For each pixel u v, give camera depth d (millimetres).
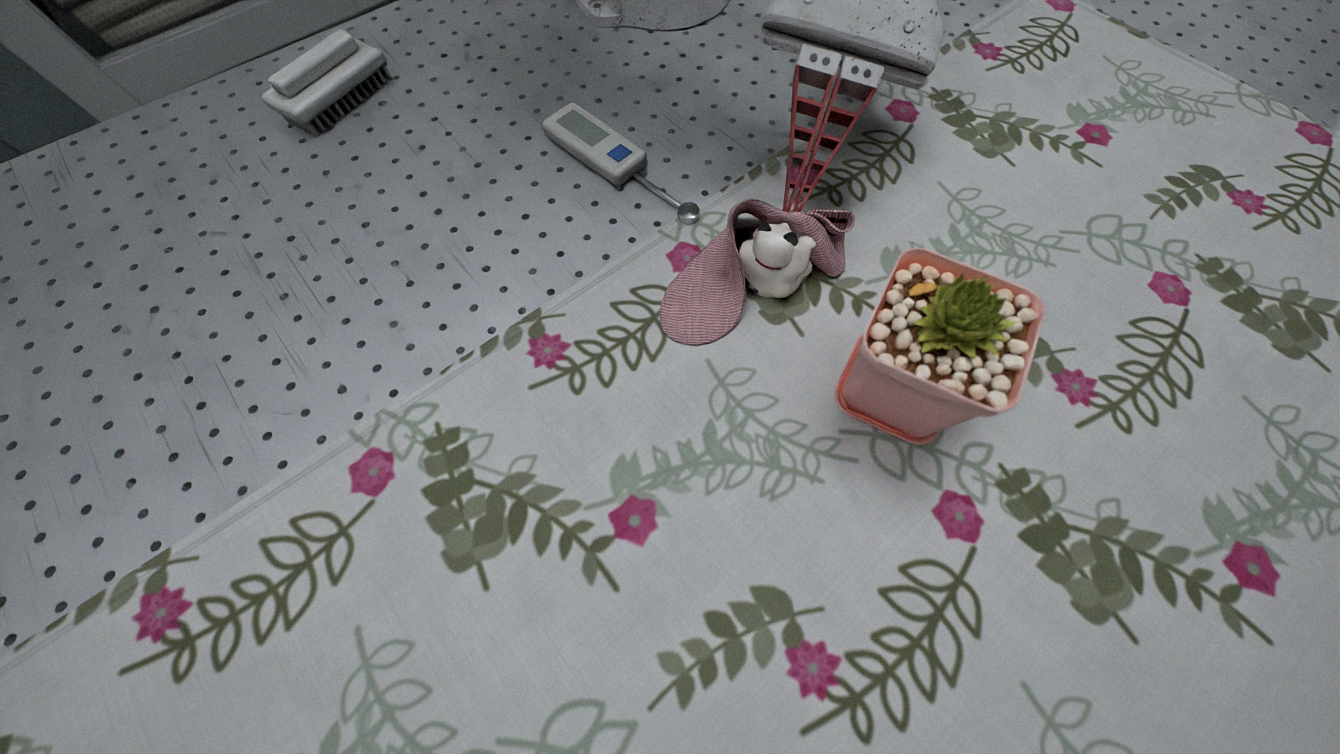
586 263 364
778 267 320
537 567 276
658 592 271
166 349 333
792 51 307
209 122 423
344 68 412
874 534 285
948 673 256
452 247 369
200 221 378
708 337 334
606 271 360
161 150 409
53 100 1204
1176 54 466
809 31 289
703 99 438
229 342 335
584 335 338
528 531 284
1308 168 406
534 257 366
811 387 323
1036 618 267
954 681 255
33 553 279
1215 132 423
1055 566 278
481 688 252
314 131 412
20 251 366
